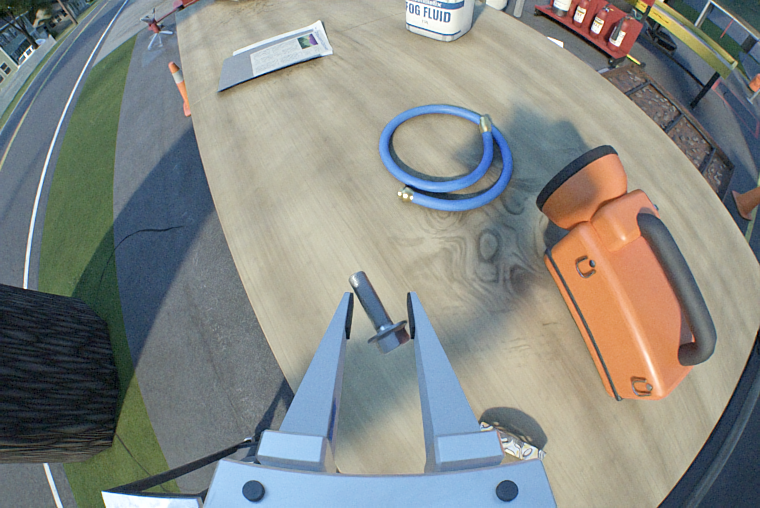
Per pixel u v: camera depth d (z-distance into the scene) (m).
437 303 0.369
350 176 0.453
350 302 0.166
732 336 0.283
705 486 0.641
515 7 2.201
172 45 2.764
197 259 1.463
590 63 1.941
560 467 0.271
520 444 0.273
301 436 0.082
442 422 0.091
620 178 0.252
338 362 0.121
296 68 0.591
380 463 0.299
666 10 1.615
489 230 0.401
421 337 0.136
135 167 1.840
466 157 0.452
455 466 0.074
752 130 1.652
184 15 0.952
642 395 0.221
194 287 1.401
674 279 0.200
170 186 1.699
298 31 0.672
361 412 0.325
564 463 0.273
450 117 0.489
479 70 0.543
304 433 0.086
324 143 0.485
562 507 0.248
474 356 0.340
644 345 0.221
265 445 0.078
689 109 1.729
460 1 0.493
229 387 1.196
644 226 0.225
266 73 0.597
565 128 0.468
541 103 0.496
